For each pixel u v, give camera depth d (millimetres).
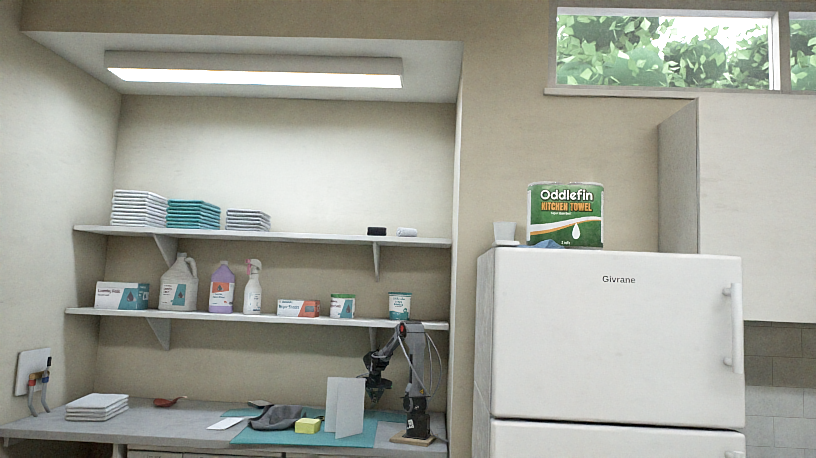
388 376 2812
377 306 2849
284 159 2944
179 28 2244
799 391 2008
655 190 2108
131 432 2204
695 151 1810
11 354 2290
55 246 2532
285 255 2893
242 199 2931
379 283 2860
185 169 2958
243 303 2876
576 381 1420
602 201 1801
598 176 2122
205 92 2932
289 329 2854
